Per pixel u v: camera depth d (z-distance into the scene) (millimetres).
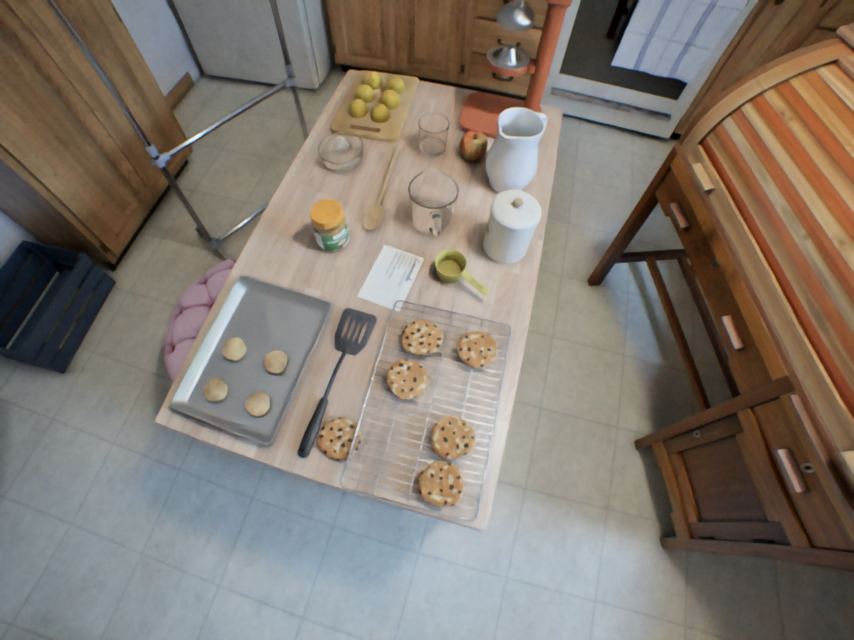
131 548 1401
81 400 1639
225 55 2337
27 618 1309
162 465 1531
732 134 1005
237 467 1533
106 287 1832
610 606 1320
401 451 838
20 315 1759
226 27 2172
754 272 952
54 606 1322
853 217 792
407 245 1053
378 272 1018
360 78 1327
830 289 802
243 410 873
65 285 1615
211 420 845
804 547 865
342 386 897
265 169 2183
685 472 1284
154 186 1903
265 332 951
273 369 898
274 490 1499
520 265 1027
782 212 891
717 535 1132
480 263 1029
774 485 926
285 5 1984
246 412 871
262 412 858
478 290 997
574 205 2069
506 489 1498
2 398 1641
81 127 1474
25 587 1347
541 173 1160
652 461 1530
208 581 1360
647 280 1879
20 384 1668
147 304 1835
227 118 1535
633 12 1717
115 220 1735
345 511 1469
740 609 1308
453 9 1956
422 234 1067
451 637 1290
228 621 1308
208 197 2105
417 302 984
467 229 1074
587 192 2107
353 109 1221
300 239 1063
